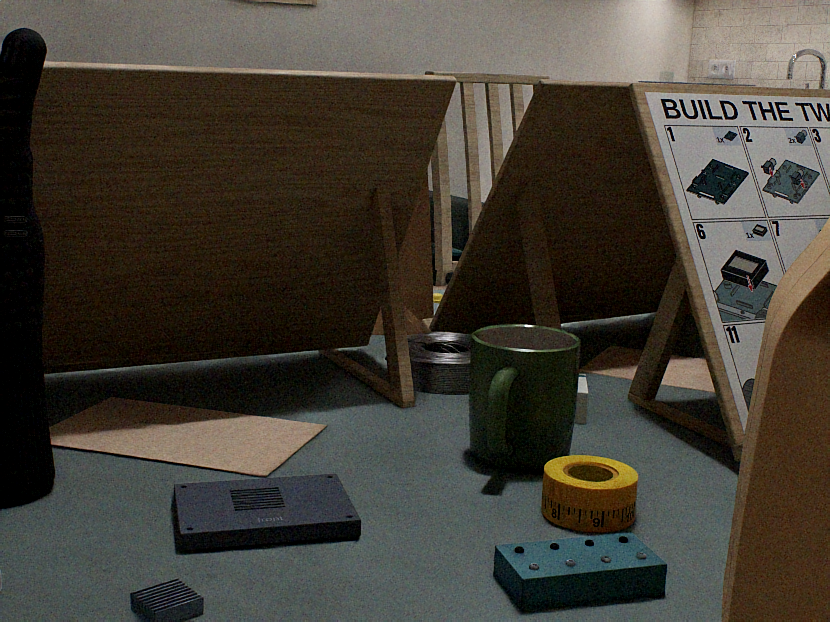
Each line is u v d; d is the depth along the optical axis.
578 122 0.991
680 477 0.785
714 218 0.864
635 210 1.134
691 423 0.892
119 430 0.836
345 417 0.894
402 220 0.985
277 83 0.827
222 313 0.986
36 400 0.693
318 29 4.049
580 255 1.148
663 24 4.857
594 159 1.041
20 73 0.647
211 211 0.894
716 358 0.815
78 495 0.713
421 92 0.885
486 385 0.775
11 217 0.663
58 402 0.907
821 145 0.944
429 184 4.428
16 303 0.672
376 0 4.140
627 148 1.052
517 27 4.479
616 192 1.096
